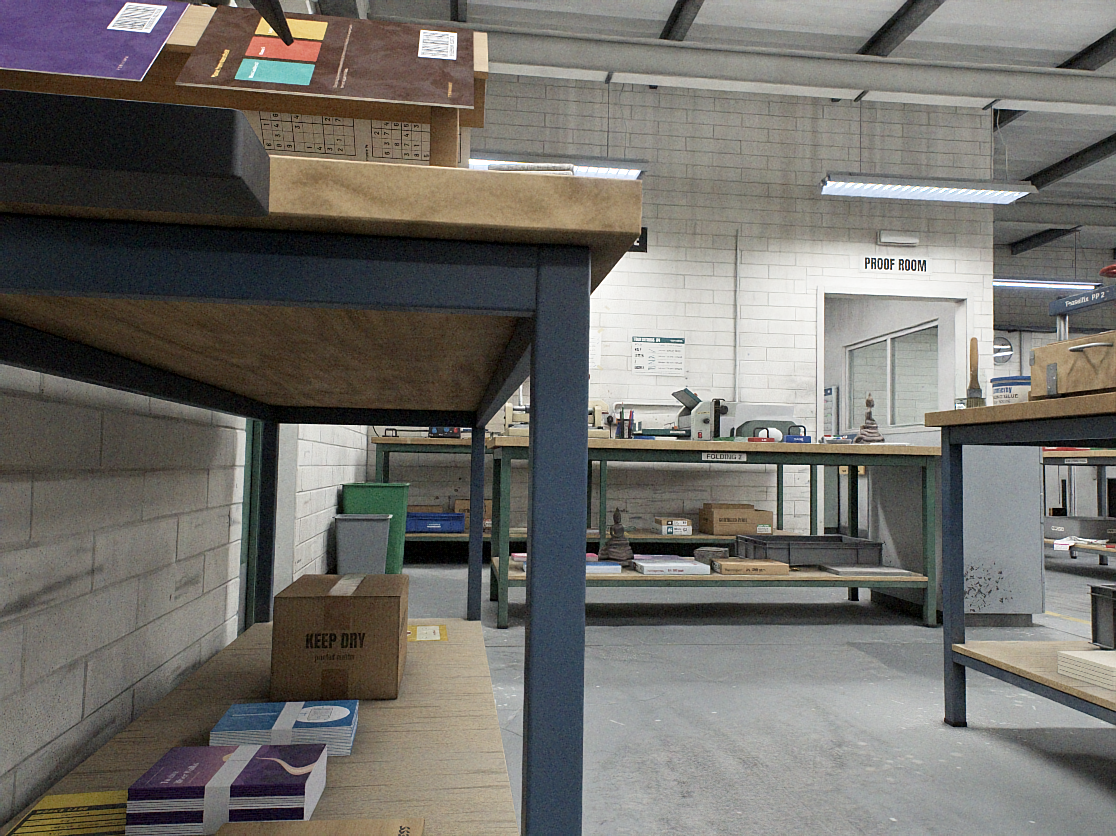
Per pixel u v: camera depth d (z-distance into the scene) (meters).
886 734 2.173
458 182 0.561
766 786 1.797
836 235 6.691
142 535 1.714
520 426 3.756
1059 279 9.104
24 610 1.256
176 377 1.565
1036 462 3.801
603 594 4.425
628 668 2.811
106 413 1.523
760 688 2.592
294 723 1.324
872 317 8.489
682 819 1.620
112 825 1.058
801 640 3.337
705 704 2.403
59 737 1.389
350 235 0.584
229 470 2.361
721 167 6.595
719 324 6.529
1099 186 9.074
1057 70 6.188
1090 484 10.137
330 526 4.370
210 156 0.356
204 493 2.130
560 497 0.590
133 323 0.994
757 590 4.688
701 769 1.887
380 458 5.437
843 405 9.101
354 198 0.552
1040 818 1.678
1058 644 2.295
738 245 6.559
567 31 5.715
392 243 0.586
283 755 1.144
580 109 6.470
